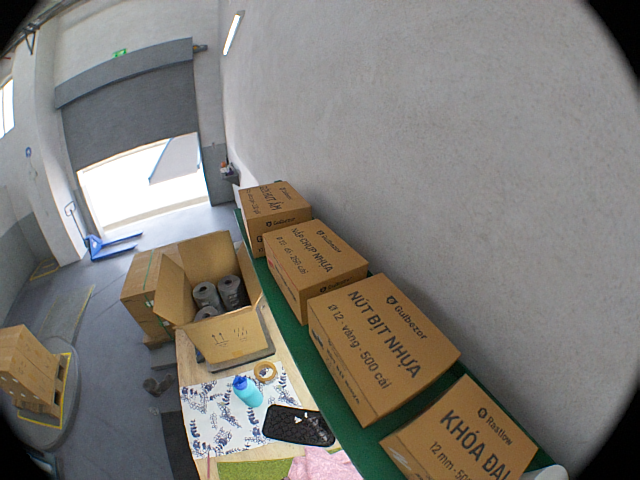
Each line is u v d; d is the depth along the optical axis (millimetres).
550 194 145
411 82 280
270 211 609
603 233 83
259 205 647
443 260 331
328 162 608
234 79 1796
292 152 842
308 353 385
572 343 113
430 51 221
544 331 160
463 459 119
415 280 406
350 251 477
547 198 150
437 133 276
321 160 642
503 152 191
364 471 187
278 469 502
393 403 205
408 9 206
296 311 445
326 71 474
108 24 1526
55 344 1202
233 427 651
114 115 2690
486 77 169
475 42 154
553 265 152
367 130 421
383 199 441
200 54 2979
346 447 226
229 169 2896
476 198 249
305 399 791
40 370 622
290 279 410
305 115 654
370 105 386
